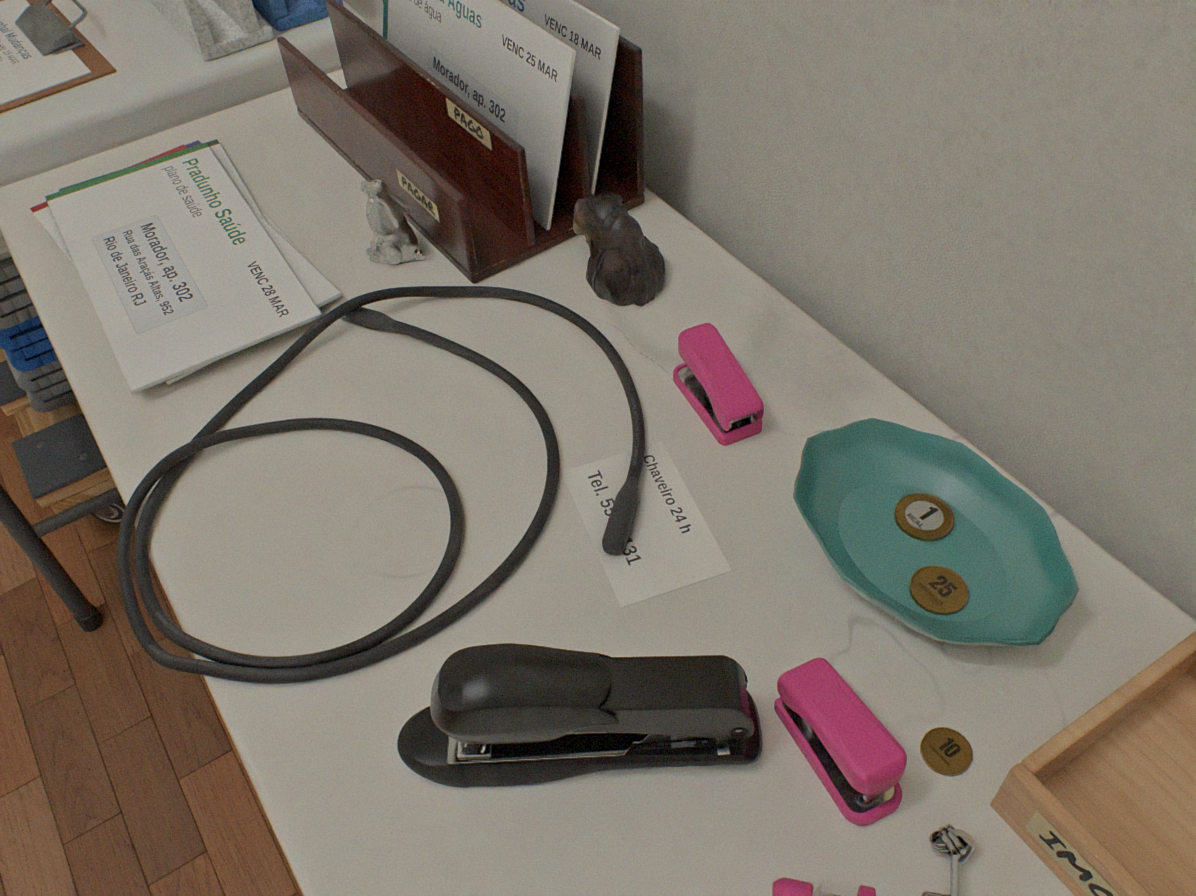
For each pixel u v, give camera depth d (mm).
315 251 648
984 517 474
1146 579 490
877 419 495
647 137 695
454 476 518
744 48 566
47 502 1401
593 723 380
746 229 644
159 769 1281
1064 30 398
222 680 447
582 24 602
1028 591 445
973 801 395
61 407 1536
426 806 405
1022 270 469
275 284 609
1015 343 493
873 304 571
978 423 541
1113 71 388
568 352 574
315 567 485
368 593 474
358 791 411
